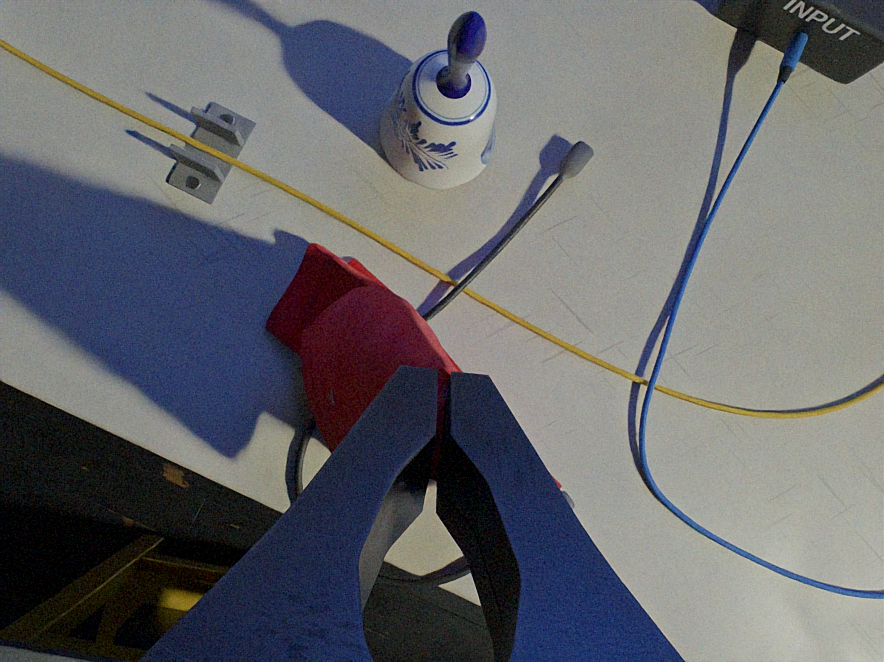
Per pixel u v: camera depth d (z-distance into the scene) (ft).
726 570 1.309
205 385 1.232
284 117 1.302
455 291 1.276
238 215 1.272
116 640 2.641
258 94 1.301
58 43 1.267
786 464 1.347
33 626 2.105
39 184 1.236
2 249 1.216
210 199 1.262
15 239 1.220
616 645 0.305
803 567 1.328
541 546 0.346
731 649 1.294
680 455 1.323
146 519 3.471
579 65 1.386
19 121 1.243
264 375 1.246
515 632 0.305
